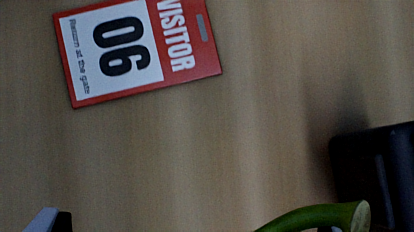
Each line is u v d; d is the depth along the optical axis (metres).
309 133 0.373
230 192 0.368
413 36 0.382
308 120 0.374
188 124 0.369
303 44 0.378
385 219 0.273
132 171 0.365
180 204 0.365
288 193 0.370
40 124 0.364
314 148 0.373
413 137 0.263
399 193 0.264
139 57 0.368
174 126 0.369
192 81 0.372
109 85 0.365
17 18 0.368
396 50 0.381
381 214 0.277
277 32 0.377
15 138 0.363
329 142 0.365
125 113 0.368
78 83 0.364
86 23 0.368
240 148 0.370
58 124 0.365
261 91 0.374
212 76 0.373
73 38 0.366
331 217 0.082
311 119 0.374
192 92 0.371
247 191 0.368
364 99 0.377
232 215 0.367
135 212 0.363
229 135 0.370
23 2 0.369
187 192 0.366
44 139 0.364
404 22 0.383
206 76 0.370
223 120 0.371
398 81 0.379
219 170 0.368
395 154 0.264
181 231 0.364
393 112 0.378
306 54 0.377
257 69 0.375
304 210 0.085
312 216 0.084
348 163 0.316
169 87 0.371
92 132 0.366
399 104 0.378
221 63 0.374
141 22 0.370
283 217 0.086
